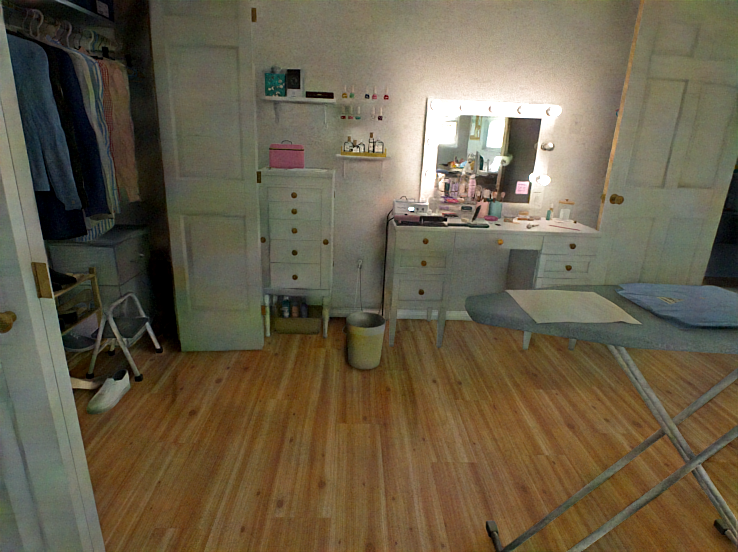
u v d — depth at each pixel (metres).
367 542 1.383
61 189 1.646
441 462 1.740
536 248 2.479
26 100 1.547
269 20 2.489
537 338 2.868
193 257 2.324
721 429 2.006
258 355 2.503
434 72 2.600
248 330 2.493
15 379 0.702
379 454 1.770
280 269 2.584
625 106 2.521
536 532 1.305
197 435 1.831
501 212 2.874
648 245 2.848
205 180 2.210
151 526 1.401
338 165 2.751
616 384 2.355
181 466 1.659
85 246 2.319
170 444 1.771
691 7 2.405
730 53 2.530
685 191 2.765
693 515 1.526
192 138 2.143
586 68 2.616
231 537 1.378
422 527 1.445
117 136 2.126
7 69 0.611
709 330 0.912
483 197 2.775
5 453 0.746
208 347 2.492
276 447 1.784
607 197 2.684
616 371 2.491
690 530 1.465
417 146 2.729
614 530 1.458
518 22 2.528
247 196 2.262
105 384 2.002
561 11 2.516
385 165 2.759
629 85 2.486
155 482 1.577
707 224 2.872
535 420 2.025
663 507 1.557
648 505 1.565
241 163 2.214
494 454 1.796
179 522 1.421
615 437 1.927
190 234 2.285
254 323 2.484
